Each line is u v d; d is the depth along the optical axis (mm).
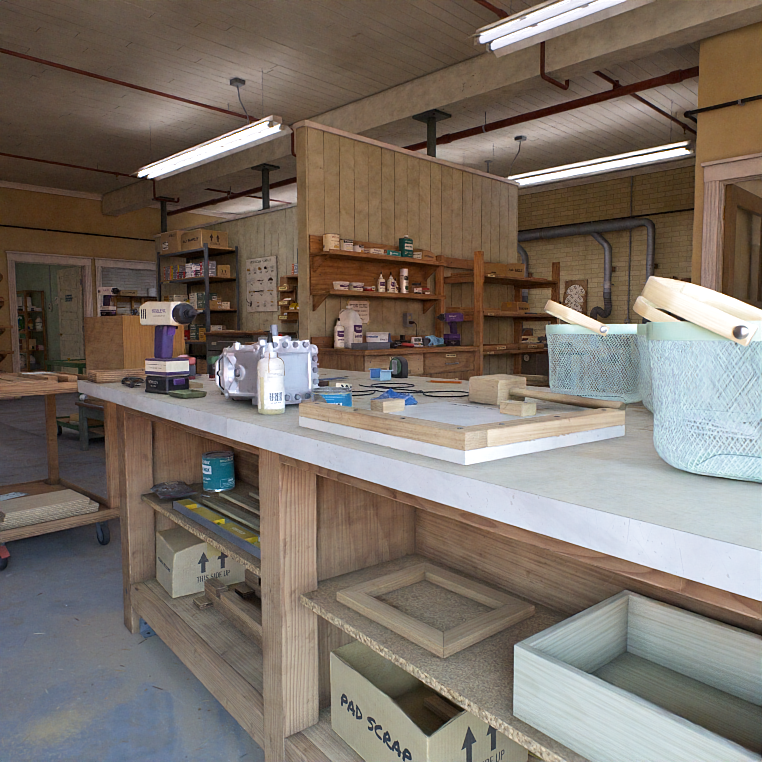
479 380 1452
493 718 914
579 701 825
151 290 15144
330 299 4413
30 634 2163
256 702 1457
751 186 5199
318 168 4273
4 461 5012
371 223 4653
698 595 626
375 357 4052
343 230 4462
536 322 9936
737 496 654
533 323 9975
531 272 9944
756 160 4269
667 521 571
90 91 5794
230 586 2117
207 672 1645
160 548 2123
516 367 6015
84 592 2506
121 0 4197
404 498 976
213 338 7167
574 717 832
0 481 4351
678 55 5076
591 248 9228
